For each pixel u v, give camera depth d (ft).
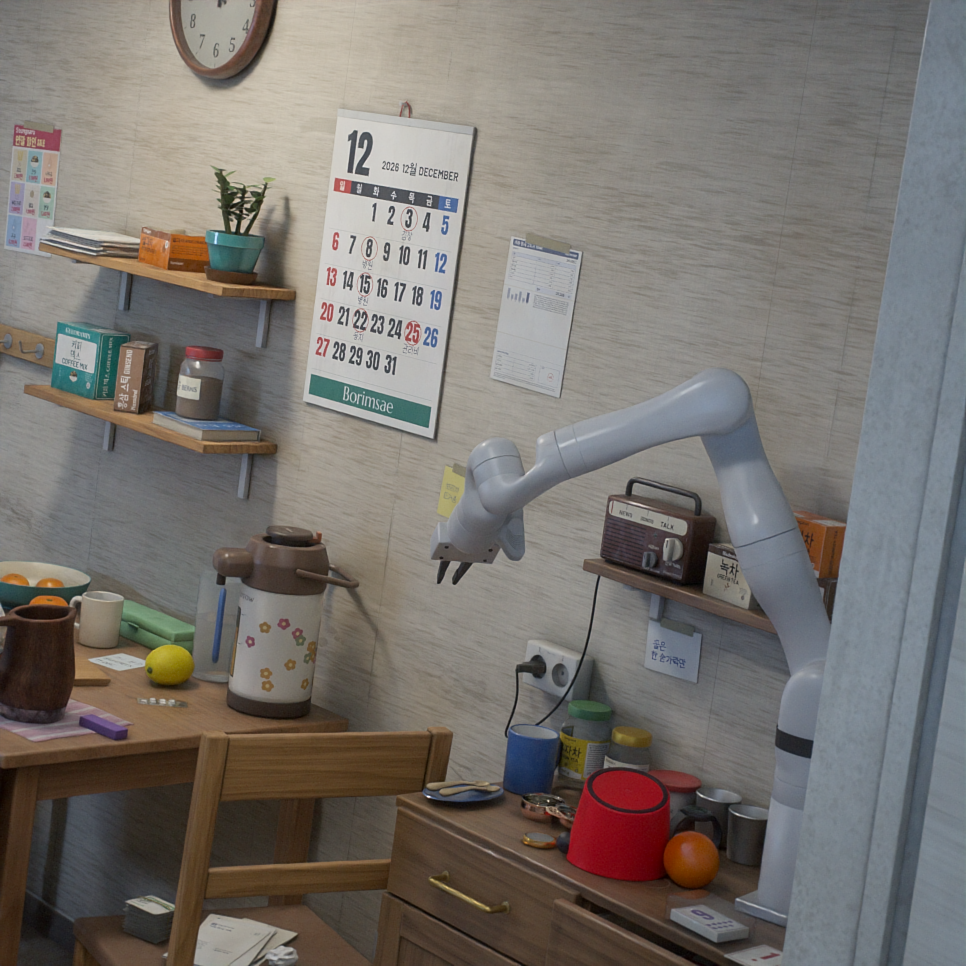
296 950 12.090
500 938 10.648
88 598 14.259
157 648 13.600
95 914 15.550
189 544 14.801
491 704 12.634
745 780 11.260
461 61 12.886
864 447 5.673
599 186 12.058
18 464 16.381
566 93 12.253
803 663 10.281
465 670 12.797
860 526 5.679
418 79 13.161
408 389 13.162
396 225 13.260
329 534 13.721
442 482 12.952
